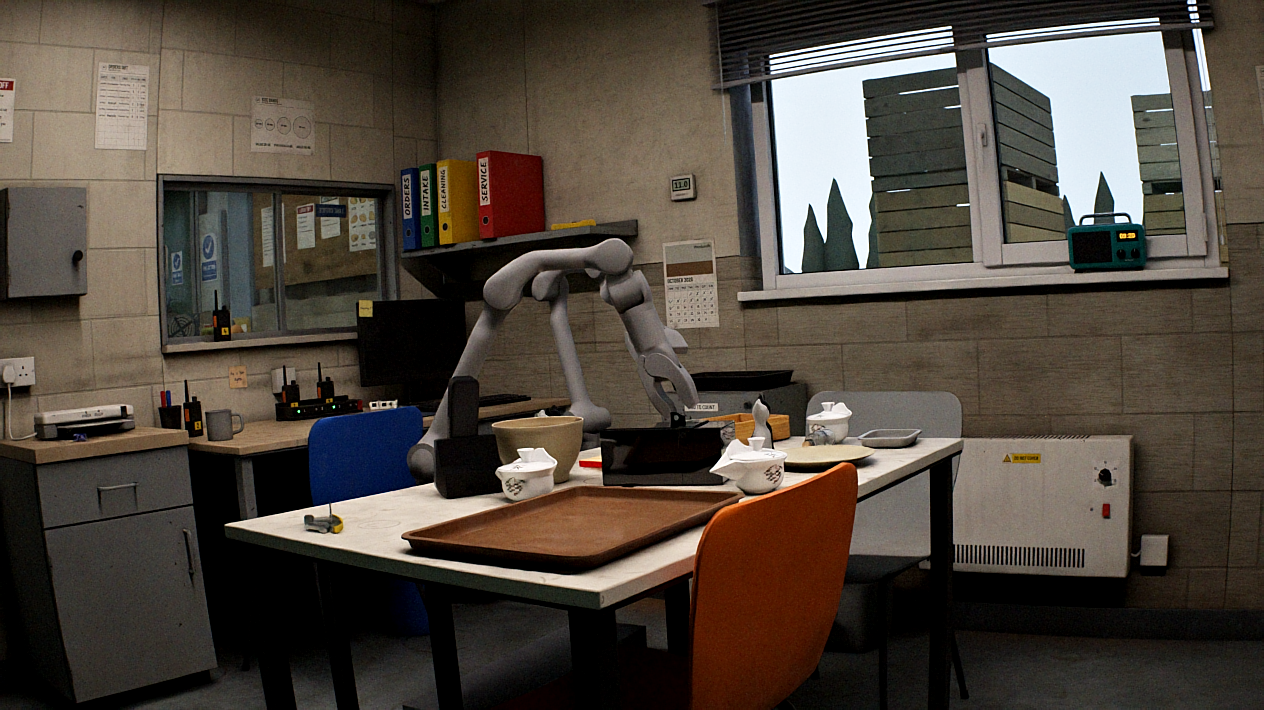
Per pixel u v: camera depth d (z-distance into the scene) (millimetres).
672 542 1277
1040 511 2766
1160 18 2580
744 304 3409
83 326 2873
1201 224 2579
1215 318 2521
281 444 2716
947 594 2023
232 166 3359
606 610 1075
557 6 3781
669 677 1596
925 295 3042
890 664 2793
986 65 2952
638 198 3625
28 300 2700
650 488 1561
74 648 2360
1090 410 2763
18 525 2460
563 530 1372
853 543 2467
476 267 4102
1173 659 2468
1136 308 2662
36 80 2682
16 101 2627
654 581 1143
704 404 3157
